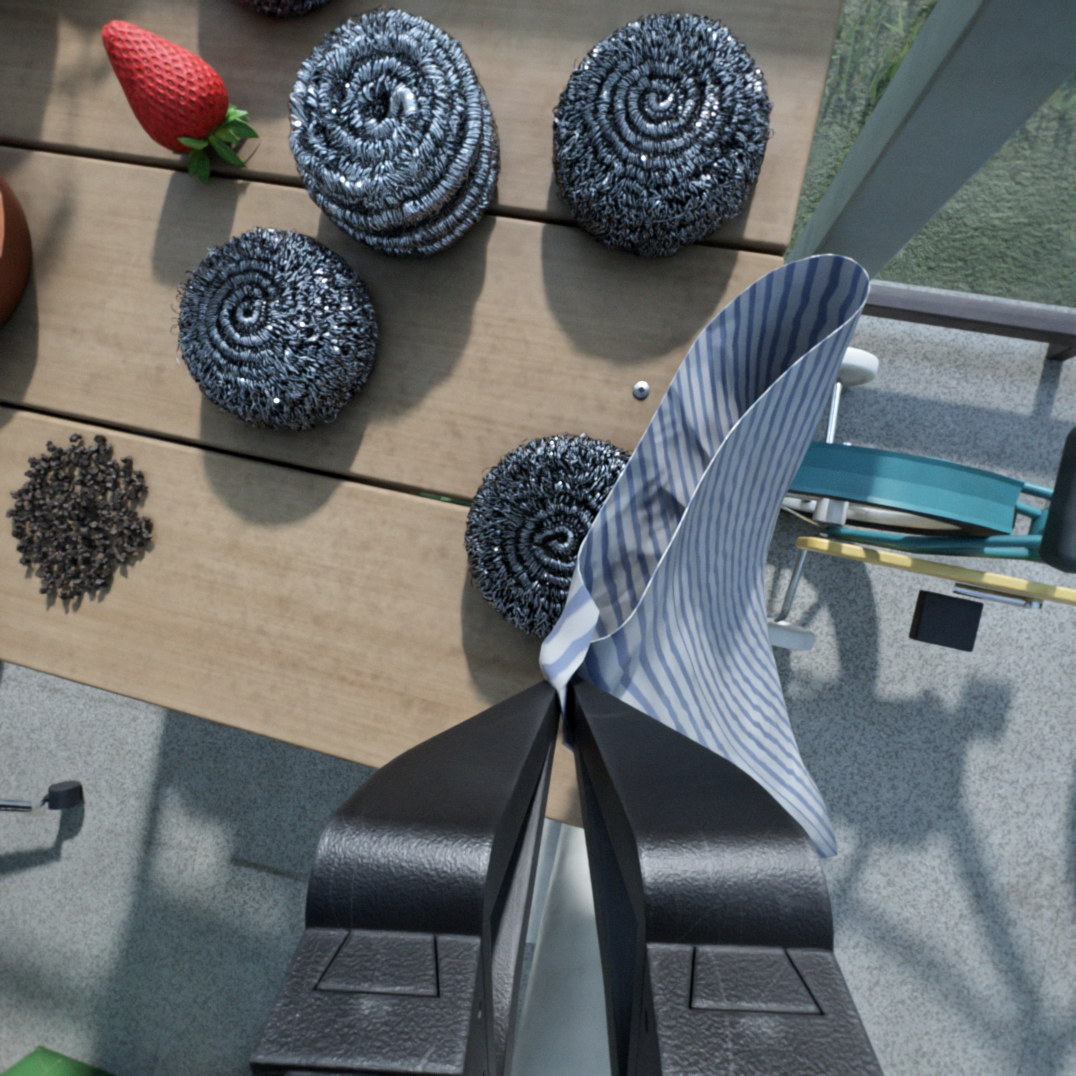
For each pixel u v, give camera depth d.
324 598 0.268
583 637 0.125
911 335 1.018
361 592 0.265
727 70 0.213
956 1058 1.008
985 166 1.004
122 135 0.282
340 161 0.221
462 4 0.258
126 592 0.282
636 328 0.247
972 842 1.004
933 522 0.841
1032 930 0.991
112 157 0.286
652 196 0.217
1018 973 0.994
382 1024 0.056
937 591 1.012
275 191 0.271
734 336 0.203
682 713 0.190
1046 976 0.988
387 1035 0.055
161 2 0.279
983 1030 1.002
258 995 1.197
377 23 0.219
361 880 0.065
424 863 0.065
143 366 0.281
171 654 0.279
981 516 0.626
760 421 0.182
